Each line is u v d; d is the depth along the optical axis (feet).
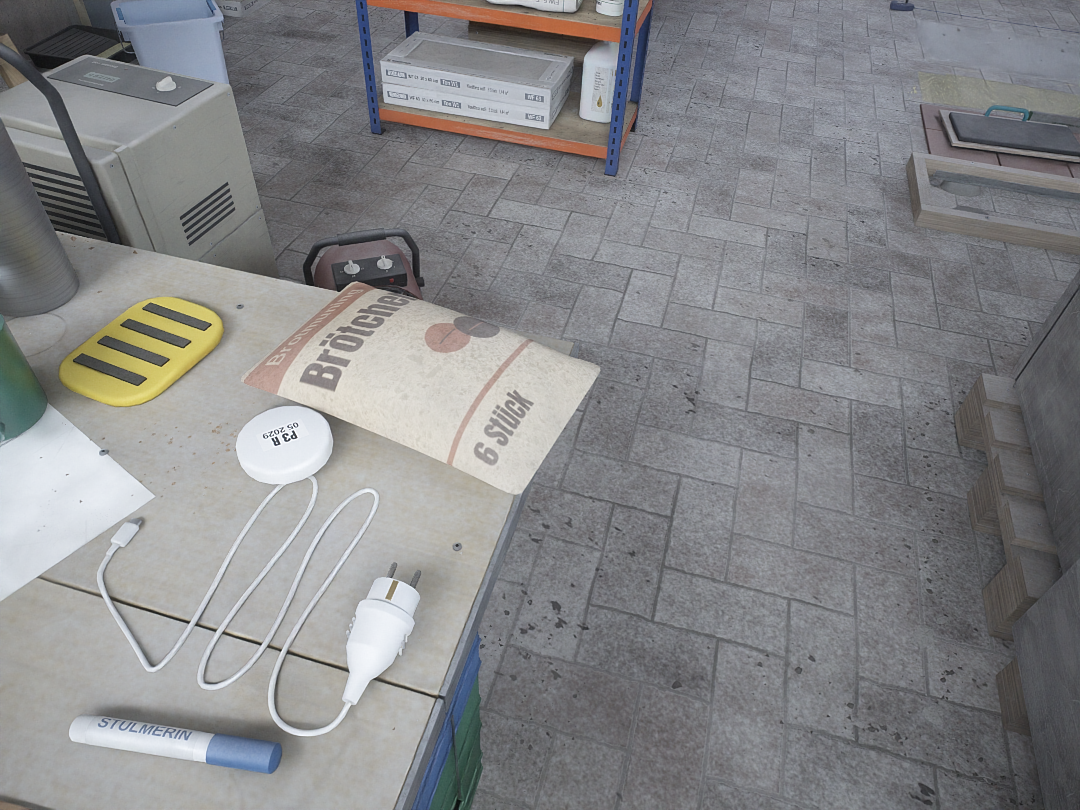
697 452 5.525
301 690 1.702
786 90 10.316
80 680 1.694
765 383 6.091
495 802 3.787
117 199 4.519
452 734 2.768
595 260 7.211
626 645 4.421
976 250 7.658
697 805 3.822
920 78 10.855
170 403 2.310
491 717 4.087
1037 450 4.772
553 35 9.031
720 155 8.867
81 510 2.016
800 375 6.179
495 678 4.242
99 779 1.551
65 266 2.588
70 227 4.817
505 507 2.091
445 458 2.127
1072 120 9.562
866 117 9.817
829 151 9.075
